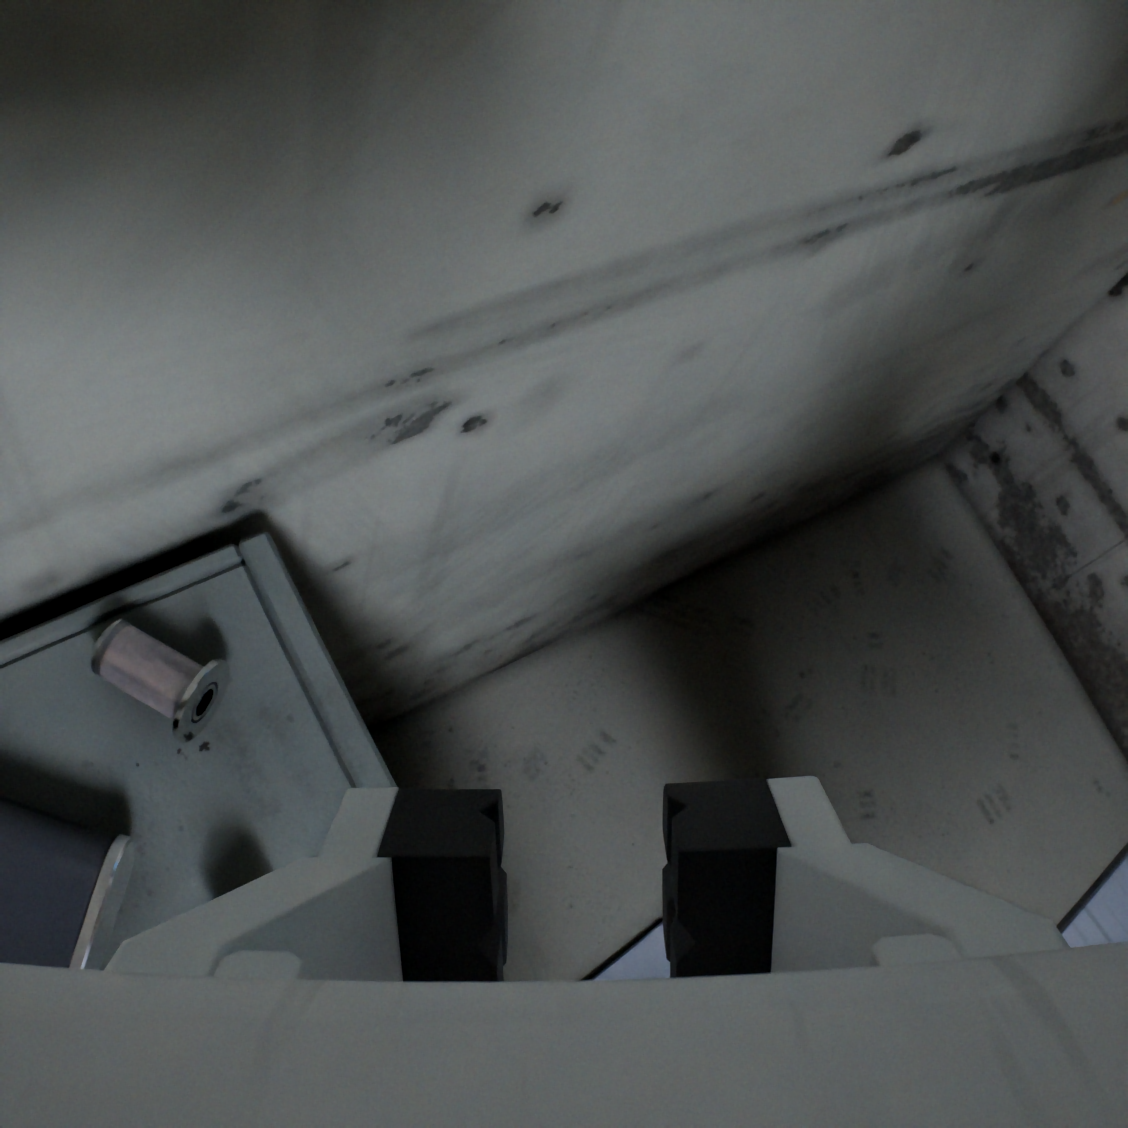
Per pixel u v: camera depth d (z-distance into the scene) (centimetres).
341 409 57.4
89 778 53.3
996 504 154.3
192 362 46.6
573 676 137.2
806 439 112.1
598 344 66.3
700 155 52.3
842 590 149.2
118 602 57.0
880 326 90.8
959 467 158.2
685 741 136.8
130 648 53.2
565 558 105.9
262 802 54.7
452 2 35.2
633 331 67.2
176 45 30.9
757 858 9.4
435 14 35.3
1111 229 100.0
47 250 35.8
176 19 30.0
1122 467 131.6
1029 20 54.8
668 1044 5.4
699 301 68.0
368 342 52.8
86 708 54.6
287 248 43.0
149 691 52.8
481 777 130.2
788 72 49.1
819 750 139.8
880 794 139.2
